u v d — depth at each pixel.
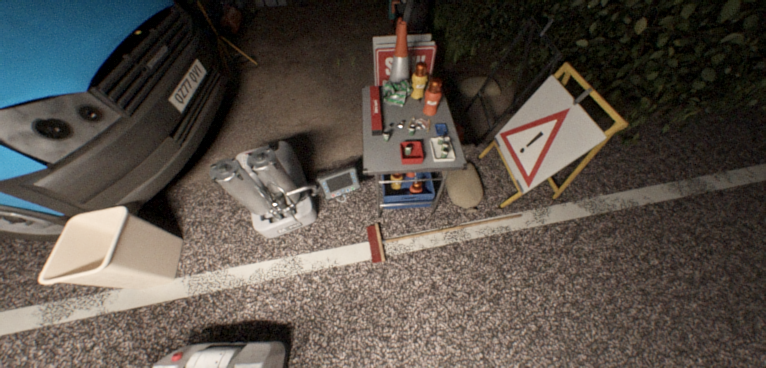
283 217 1.724
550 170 1.487
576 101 1.345
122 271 1.260
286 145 1.814
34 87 1.020
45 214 1.289
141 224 1.417
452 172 1.977
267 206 1.505
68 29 1.180
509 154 1.817
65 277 1.125
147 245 1.430
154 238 1.489
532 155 1.619
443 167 1.266
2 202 1.179
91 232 1.366
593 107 2.362
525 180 1.666
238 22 3.383
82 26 1.221
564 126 1.412
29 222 1.465
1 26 1.050
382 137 1.385
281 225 1.642
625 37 1.558
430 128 1.430
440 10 3.684
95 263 1.349
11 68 0.998
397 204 1.703
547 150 1.513
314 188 1.465
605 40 1.886
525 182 1.665
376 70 2.273
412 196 1.731
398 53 1.710
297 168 1.755
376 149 1.333
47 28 1.135
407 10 3.224
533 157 1.610
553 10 2.865
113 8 1.361
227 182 1.204
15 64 1.010
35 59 1.054
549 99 1.513
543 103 1.553
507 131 1.845
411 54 2.186
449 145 1.349
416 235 1.745
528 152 1.651
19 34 1.065
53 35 1.133
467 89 2.650
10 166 1.051
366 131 1.411
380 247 1.674
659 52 1.637
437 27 3.432
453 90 2.611
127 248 1.302
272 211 1.665
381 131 1.363
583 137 1.307
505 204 1.841
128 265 1.289
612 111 1.185
